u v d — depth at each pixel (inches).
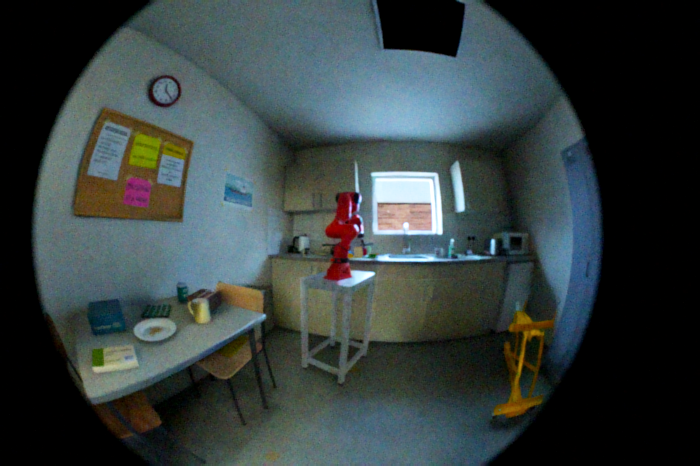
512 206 58.10
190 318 24.82
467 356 39.72
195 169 40.06
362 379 42.80
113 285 18.13
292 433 22.48
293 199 87.20
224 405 27.44
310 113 65.07
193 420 18.14
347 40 27.66
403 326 60.20
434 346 53.25
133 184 22.89
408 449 13.40
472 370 31.52
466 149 69.52
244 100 52.69
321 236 95.00
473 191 60.03
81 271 10.45
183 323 22.44
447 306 54.77
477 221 68.58
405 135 75.66
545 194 29.24
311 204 84.23
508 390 13.37
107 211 17.27
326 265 70.57
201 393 28.90
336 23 21.87
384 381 40.32
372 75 40.74
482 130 50.84
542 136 20.96
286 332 74.58
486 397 17.26
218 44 23.71
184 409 20.33
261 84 45.41
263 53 31.59
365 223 87.98
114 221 19.38
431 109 51.06
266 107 59.12
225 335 22.15
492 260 47.45
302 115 66.45
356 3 14.34
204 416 21.07
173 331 18.19
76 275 8.94
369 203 87.74
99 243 15.68
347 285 42.01
